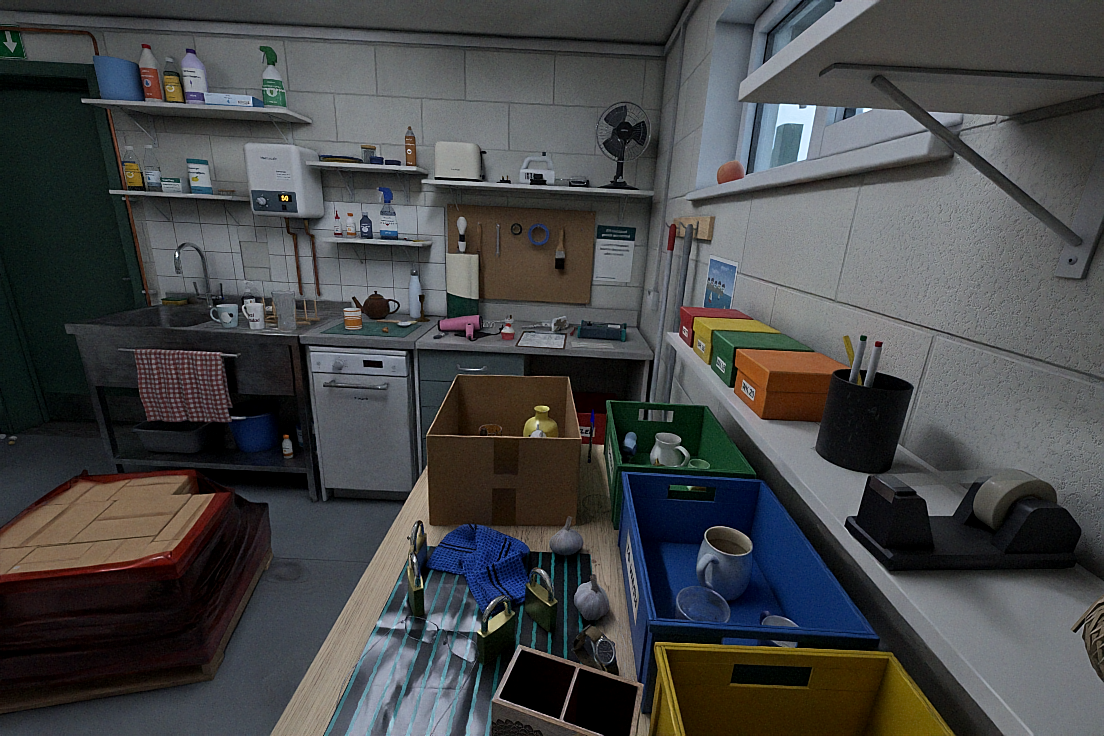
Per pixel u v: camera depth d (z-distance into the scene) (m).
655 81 2.382
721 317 1.040
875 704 0.545
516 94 2.408
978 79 0.372
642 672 0.614
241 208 2.584
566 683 0.562
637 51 2.329
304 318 2.492
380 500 2.515
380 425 2.304
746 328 0.930
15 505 2.323
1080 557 0.402
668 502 0.906
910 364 0.608
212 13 2.233
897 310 0.636
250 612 1.780
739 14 1.477
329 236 2.623
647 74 2.373
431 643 0.689
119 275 2.912
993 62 0.347
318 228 2.610
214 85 2.414
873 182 0.700
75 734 1.346
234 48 2.364
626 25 2.130
